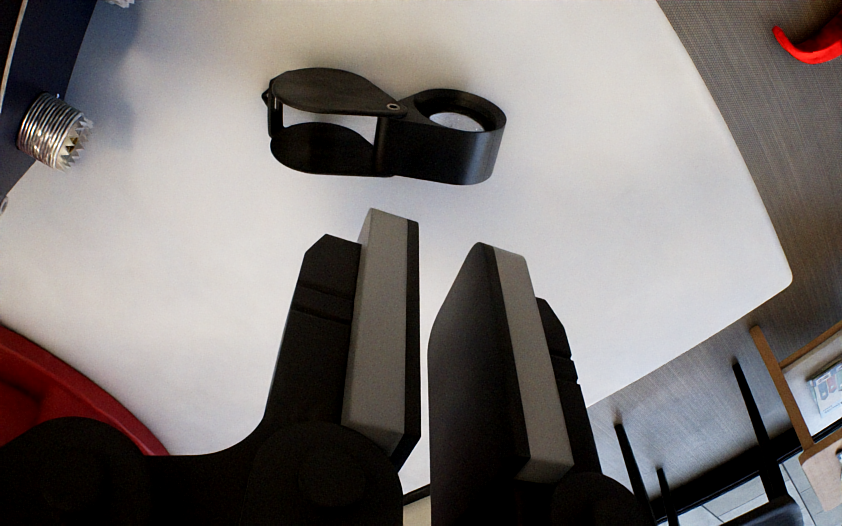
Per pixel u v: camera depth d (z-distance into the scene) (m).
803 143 0.959
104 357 0.197
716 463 1.797
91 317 0.183
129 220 0.155
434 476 0.069
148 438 0.226
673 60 0.127
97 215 0.154
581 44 0.125
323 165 0.122
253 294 0.176
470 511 0.056
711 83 0.889
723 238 0.164
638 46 0.125
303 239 0.162
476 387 0.064
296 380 0.052
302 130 0.133
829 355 1.154
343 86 0.120
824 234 1.113
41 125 0.106
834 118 0.915
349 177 0.149
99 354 0.196
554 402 0.057
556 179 0.150
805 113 0.914
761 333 1.280
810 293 1.240
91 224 0.156
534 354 0.062
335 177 0.149
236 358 0.196
